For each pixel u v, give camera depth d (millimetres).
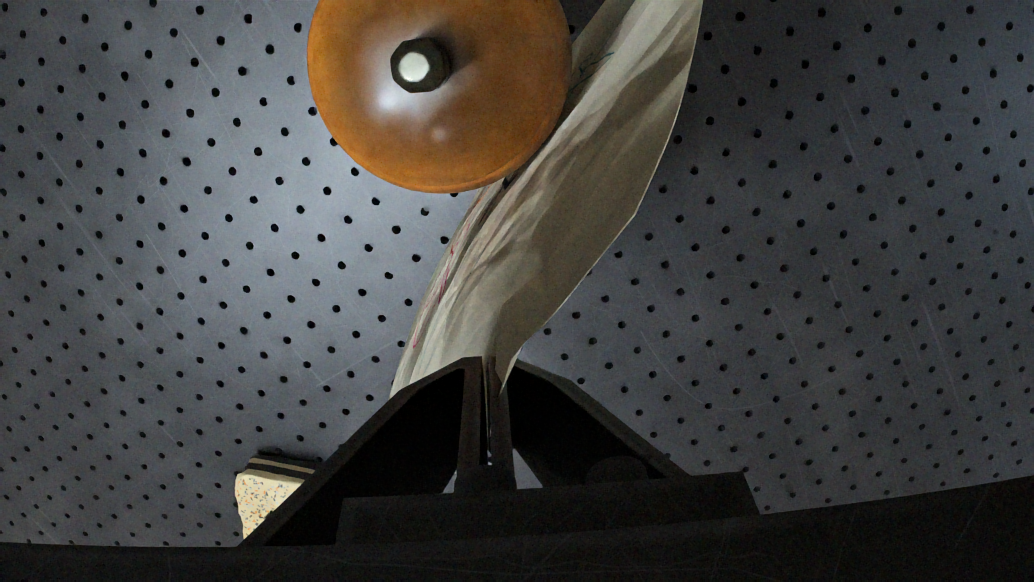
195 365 493
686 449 518
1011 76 408
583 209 93
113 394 504
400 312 475
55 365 495
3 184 439
